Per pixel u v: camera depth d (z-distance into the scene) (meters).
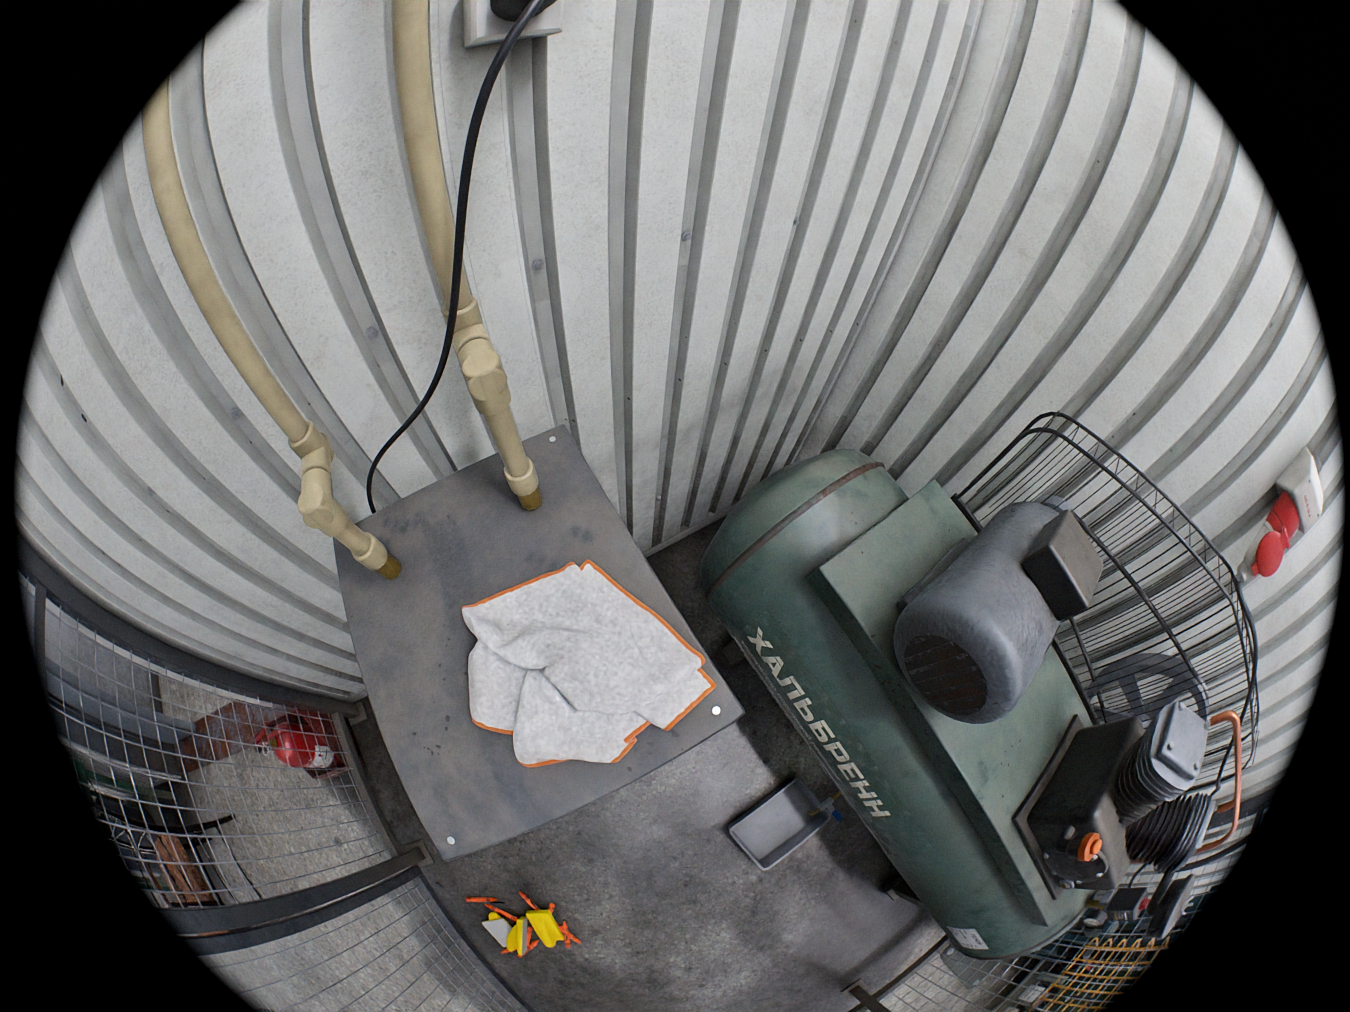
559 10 0.140
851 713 0.604
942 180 0.513
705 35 0.235
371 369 0.362
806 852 0.873
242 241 0.158
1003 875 0.373
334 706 0.813
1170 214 0.160
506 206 0.313
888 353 0.874
